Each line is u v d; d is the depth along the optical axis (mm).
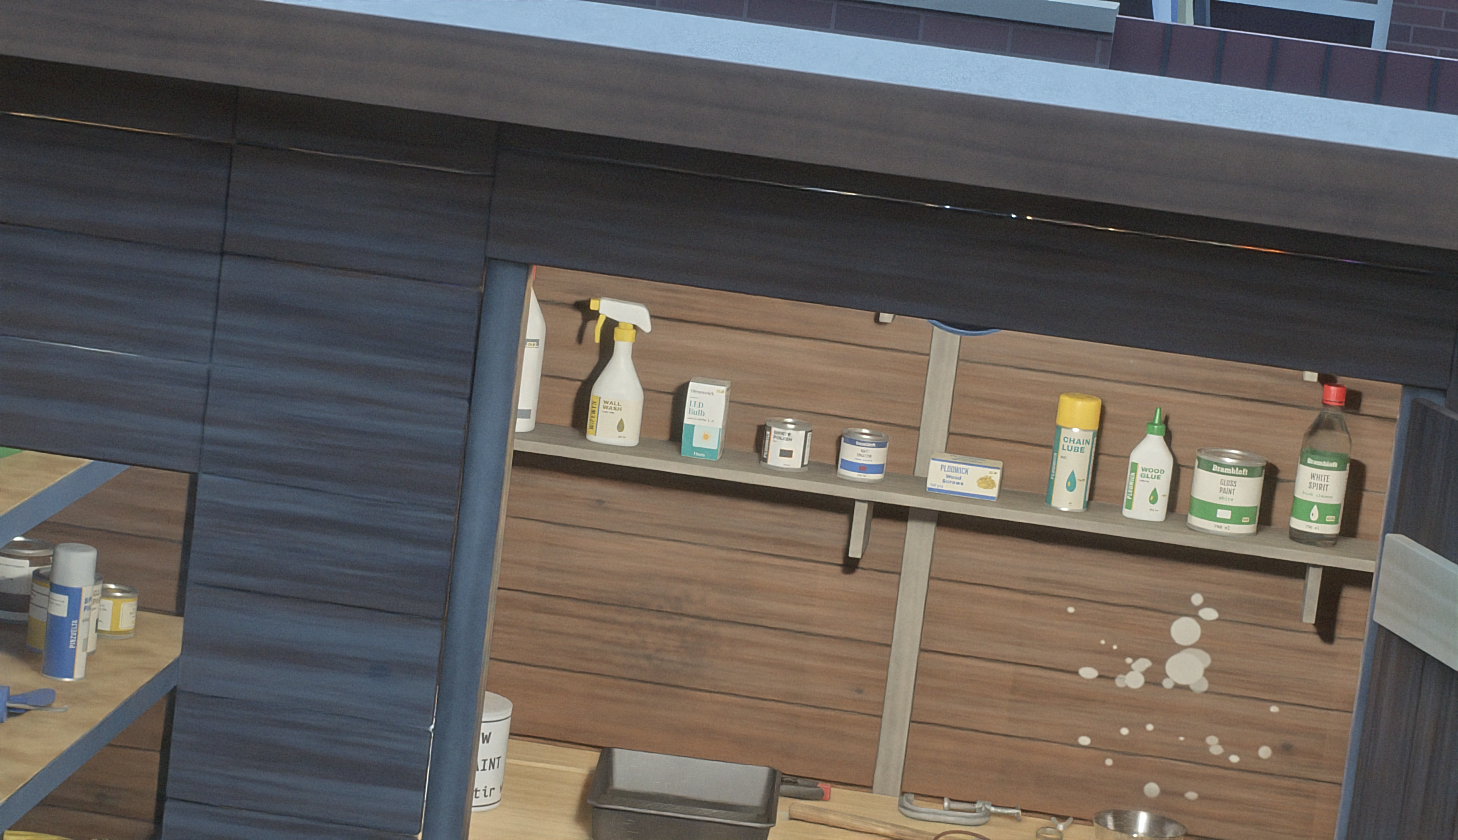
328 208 4344
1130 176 4117
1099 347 6569
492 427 4372
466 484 4384
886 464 6639
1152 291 4252
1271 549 6367
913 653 6634
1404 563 4142
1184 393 6565
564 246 4319
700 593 6707
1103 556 6618
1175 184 4113
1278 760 6632
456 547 4396
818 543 6671
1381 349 4232
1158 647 6629
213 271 4369
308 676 4422
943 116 4133
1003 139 4128
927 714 6691
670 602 6715
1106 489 6601
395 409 4367
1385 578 4181
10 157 4378
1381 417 6535
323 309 4361
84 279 4388
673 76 4161
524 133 4307
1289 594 6590
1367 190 4092
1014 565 6638
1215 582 6602
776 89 4150
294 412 4381
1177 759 6654
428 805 4442
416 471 4374
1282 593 6591
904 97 4136
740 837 6181
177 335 4384
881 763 6667
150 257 4375
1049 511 6429
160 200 4365
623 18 5750
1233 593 6601
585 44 4168
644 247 4309
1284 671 6610
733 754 6740
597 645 6741
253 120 4340
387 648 4407
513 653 6760
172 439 4402
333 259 4351
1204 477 6408
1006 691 6669
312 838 4448
